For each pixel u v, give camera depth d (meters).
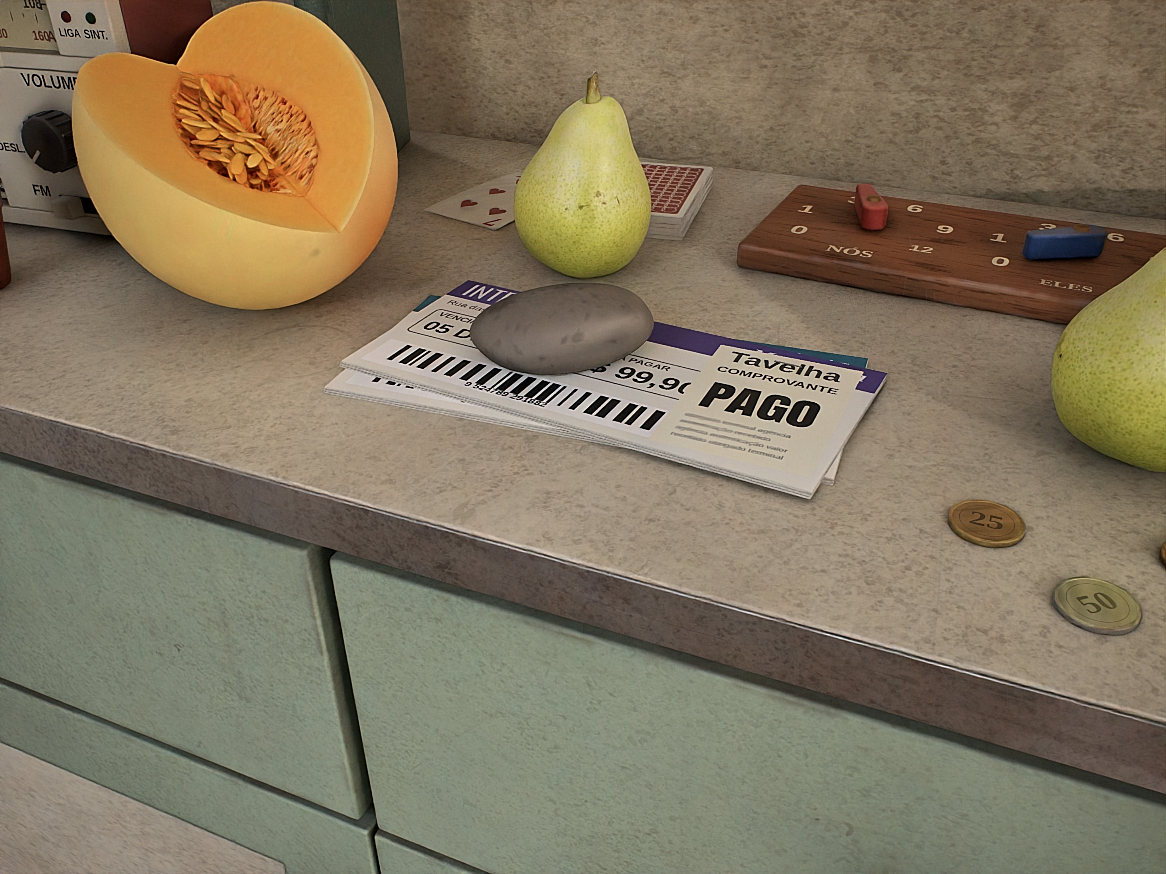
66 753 0.595
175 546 0.445
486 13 0.704
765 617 0.317
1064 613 0.312
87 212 0.575
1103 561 0.335
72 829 0.644
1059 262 0.504
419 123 0.768
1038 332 0.472
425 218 0.608
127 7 0.518
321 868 0.537
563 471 0.383
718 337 0.463
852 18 0.611
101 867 0.655
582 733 0.395
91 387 0.443
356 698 0.446
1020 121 0.602
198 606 0.461
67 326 0.493
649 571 0.334
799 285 0.520
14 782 0.644
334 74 0.477
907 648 0.303
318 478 0.382
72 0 0.510
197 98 0.505
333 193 0.465
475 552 0.355
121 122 0.448
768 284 0.521
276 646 0.451
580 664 0.376
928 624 0.311
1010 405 0.418
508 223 0.599
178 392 0.438
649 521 0.357
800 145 0.661
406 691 0.428
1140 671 0.294
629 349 0.430
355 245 0.474
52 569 0.498
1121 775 0.292
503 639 0.387
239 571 0.435
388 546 0.373
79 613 0.508
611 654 0.367
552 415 0.409
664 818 0.400
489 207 0.617
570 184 0.489
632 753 0.389
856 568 0.334
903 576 0.330
